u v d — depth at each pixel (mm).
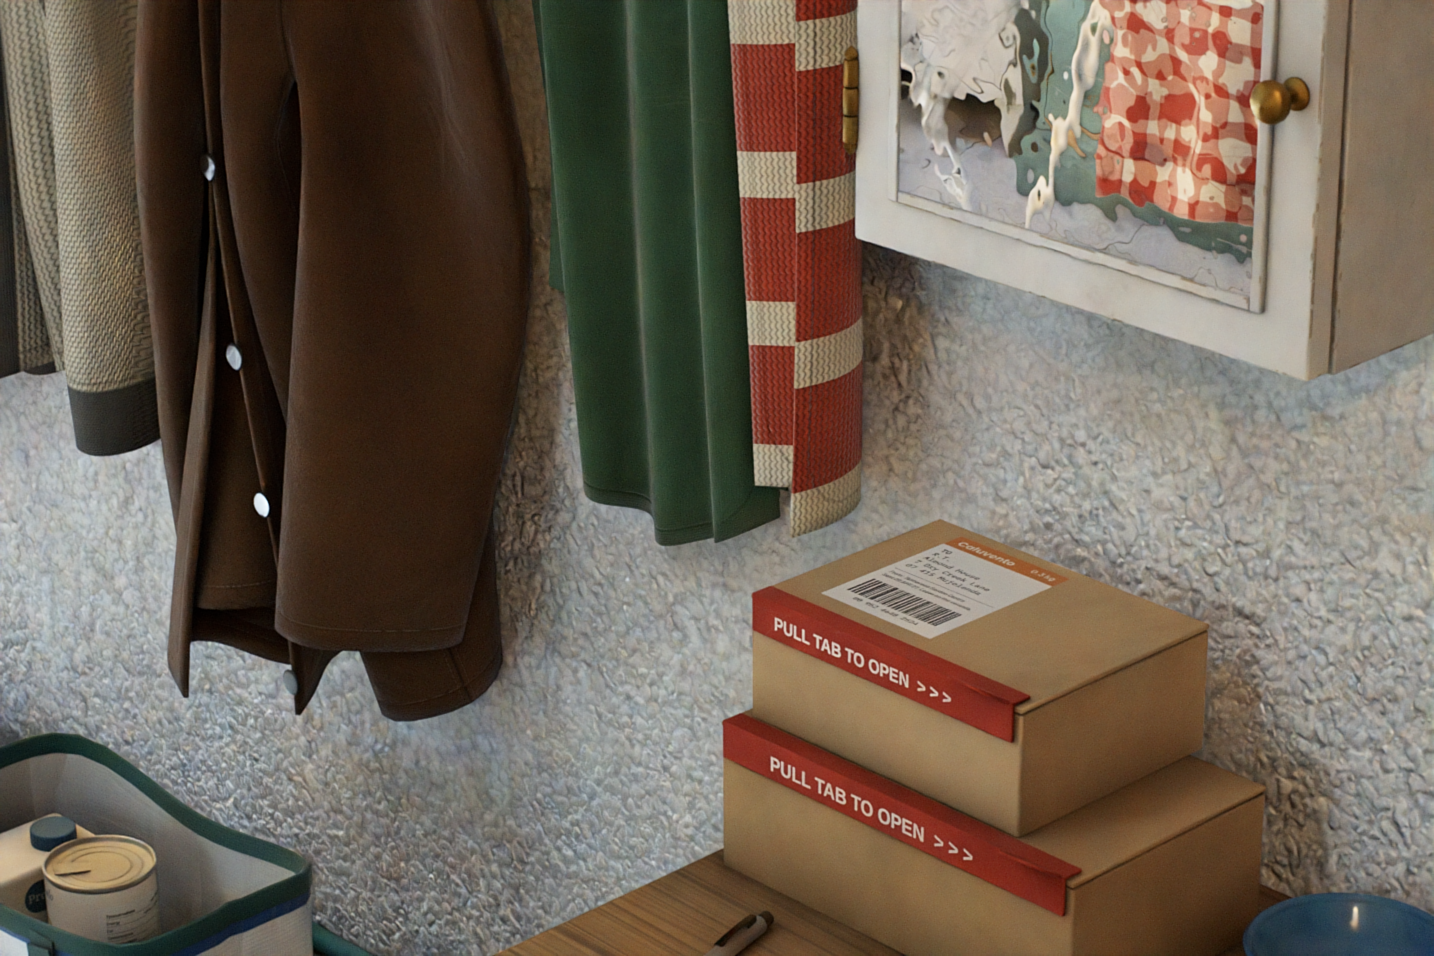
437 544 2463
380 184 2404
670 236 2282
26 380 2981
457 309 2436
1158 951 2016
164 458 2587
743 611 2420
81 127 2578
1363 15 1769
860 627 2049
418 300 2432
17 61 2604
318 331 2394
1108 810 2019
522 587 2585
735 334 2256
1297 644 2085
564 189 2304
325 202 2375
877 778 2050
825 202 2126
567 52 2271
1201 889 2028
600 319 2338
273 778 2879
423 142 2406
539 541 2556
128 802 2581
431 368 2441
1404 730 2044
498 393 2448
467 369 2444
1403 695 2039
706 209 2228
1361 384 2001
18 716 3136
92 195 2601
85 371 2658
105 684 3019
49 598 3046
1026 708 1963
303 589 2455
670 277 2292
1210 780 2051
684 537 2352
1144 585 2157
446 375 2444
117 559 2954
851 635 2040
